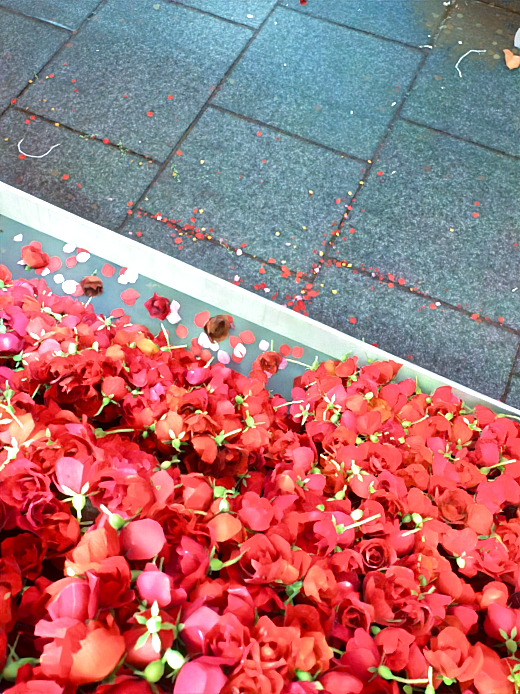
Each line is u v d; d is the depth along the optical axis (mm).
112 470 393
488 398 660
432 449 563
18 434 399
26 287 691
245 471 517
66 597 273
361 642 339
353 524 441
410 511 496
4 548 369
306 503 480
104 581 305
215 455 497
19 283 730
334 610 356
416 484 521
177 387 567
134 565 333
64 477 380
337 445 550
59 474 383
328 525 412
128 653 277
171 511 383
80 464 381
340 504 478
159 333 737
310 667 299
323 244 1702
